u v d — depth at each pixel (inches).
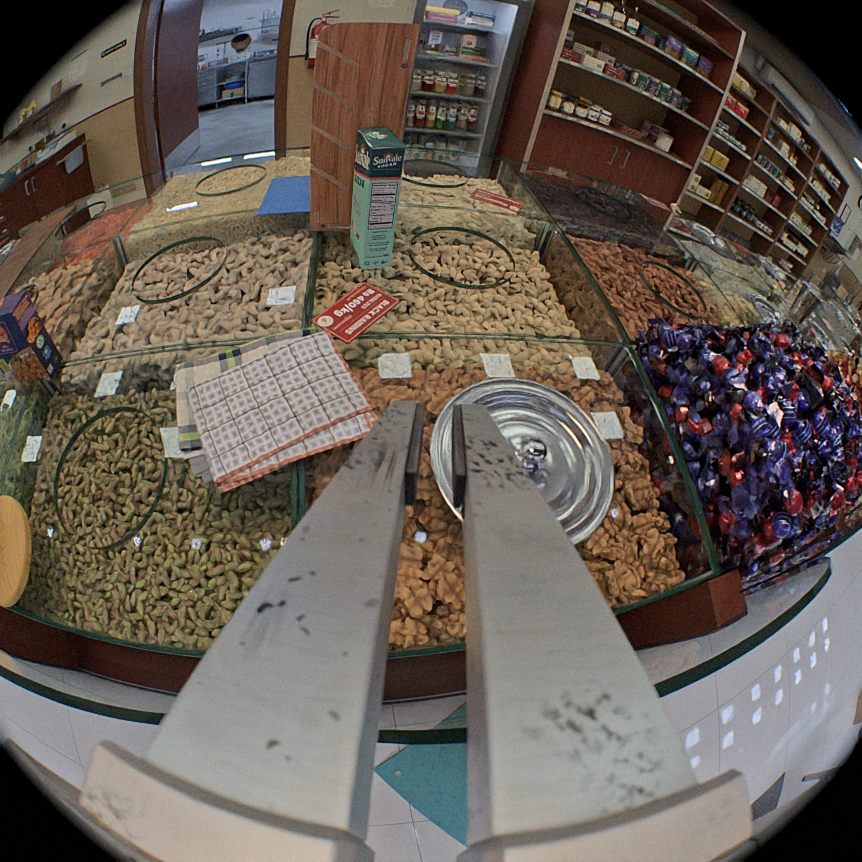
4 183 38.21
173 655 15.05
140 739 27.93
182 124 89.79
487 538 2.14
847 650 41.65
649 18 40.28
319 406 14.07
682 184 75.15
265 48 141.38
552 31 44.78
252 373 14.34
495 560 1.97
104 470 15.73
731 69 37.37
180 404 13.28
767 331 13.85
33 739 17.47
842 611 47.86
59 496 13.88
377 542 2.07
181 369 14.00
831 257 122.95
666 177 74.64
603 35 50.55
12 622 8.09
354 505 2.36
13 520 9.04
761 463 11.90
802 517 10.50
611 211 35.89
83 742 23.39
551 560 1.97
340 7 51.94
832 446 10.53
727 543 13.59
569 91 68.44
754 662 42.86
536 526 2.24
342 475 2.67
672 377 17.18
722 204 102.65
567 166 74.55
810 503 10.64
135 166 76.56
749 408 12.58
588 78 64.04
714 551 13.95
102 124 56.41
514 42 53.48
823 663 40.95
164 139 80.30
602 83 64.78
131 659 14.17
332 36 10.79
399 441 3.18
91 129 55.33
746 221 106.86
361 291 18.50
